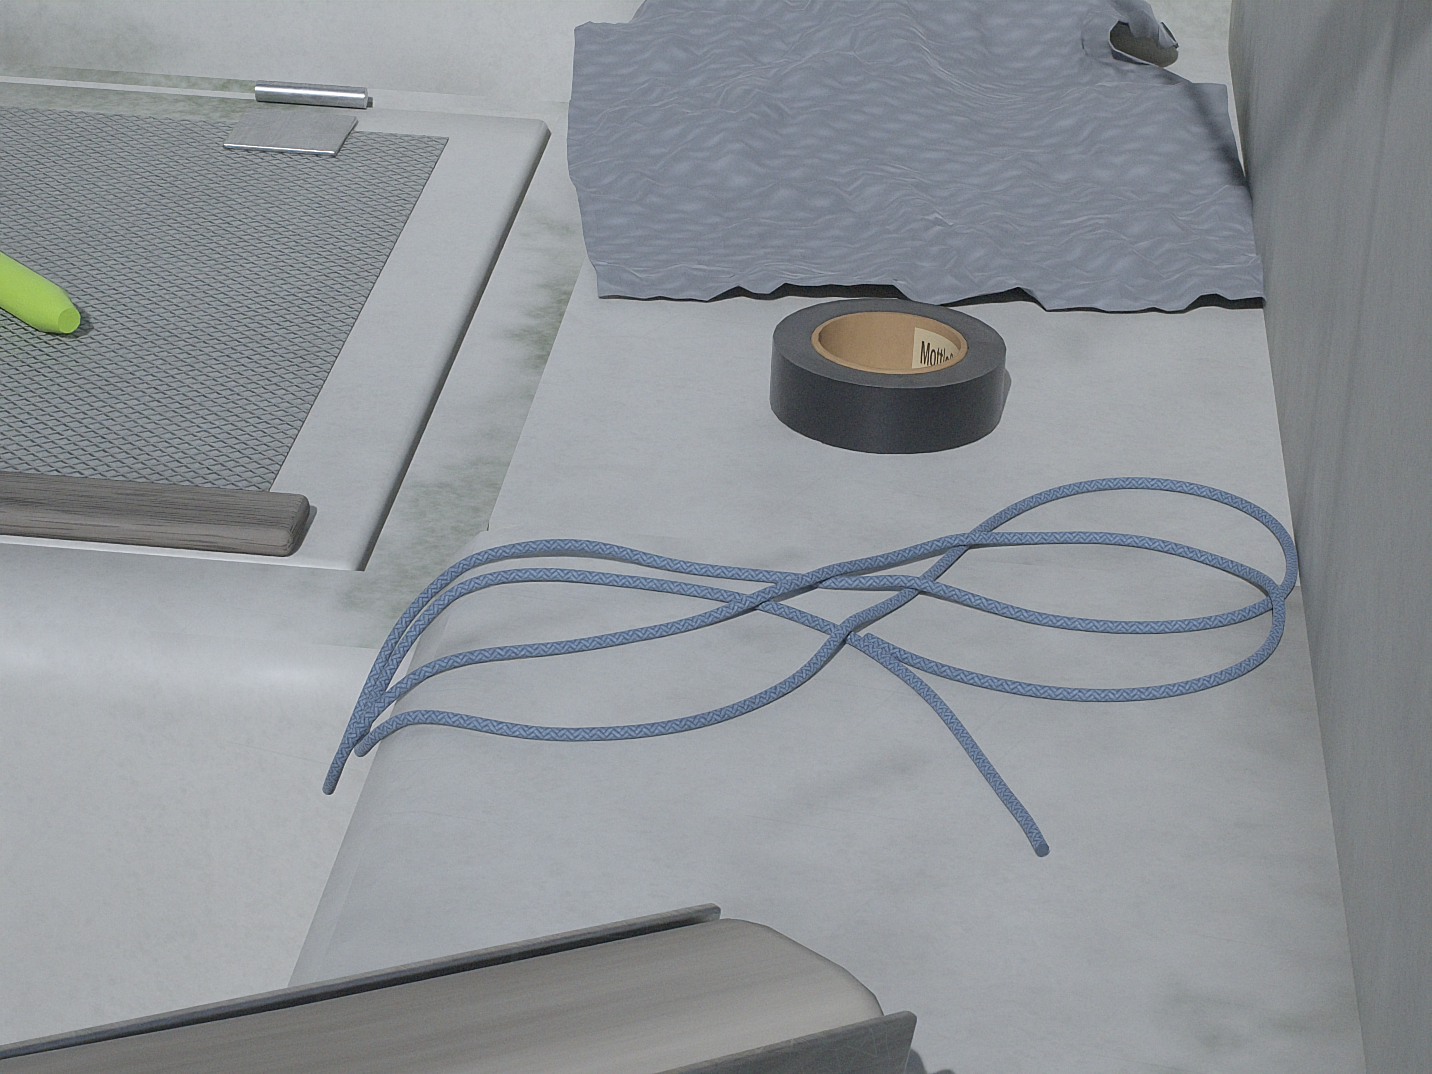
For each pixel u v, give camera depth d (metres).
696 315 0.974
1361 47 0.790
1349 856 0.695
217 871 0.895
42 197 1.151
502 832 0.710
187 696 0.875
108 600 0.887
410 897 0.686
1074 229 1.038
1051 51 1.173
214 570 0.905
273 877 0.894
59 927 0.907
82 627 0.879
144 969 0.910
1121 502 0.871
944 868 0.705
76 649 0.877
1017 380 0.941
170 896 0.900
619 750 0.744
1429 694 0.601
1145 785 0.739
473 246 1.129
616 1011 0.508
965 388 0.891
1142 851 0.714
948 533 0.850
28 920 0.907
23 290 1.041
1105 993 0.665
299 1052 0.471
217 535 0.911
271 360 1.033
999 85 1.155
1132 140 1.087
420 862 0.698
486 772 0.733
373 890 0.690
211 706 0.875
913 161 1.078
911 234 1.020
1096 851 0.713
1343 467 0.760
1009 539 0.841
